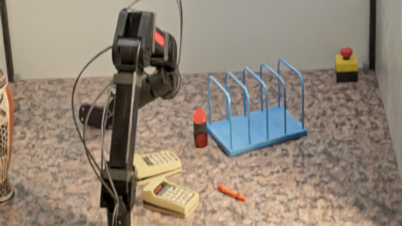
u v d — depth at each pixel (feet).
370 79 9.859
